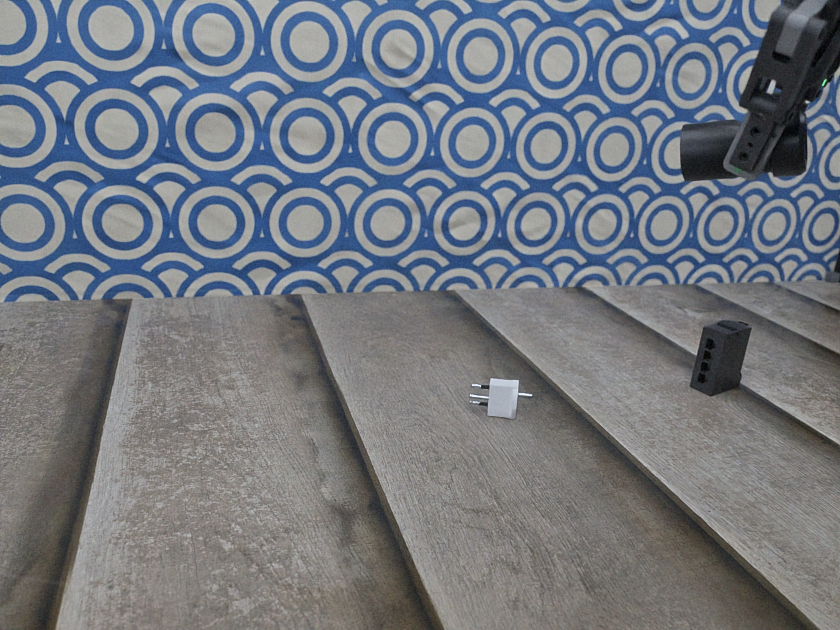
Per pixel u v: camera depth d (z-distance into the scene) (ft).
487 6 3.035
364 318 2.993
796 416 2.387
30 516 1.584
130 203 2.877
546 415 2.266
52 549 1.487
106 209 2.856
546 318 3.168
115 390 2.203
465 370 2.557
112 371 2.329
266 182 3.016
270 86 2.883
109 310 2.858
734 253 3.938
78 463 1.804
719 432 2.237
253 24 2.780
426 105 3.109
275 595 1.417
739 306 3.569
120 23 2.636
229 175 2.959
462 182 3.290
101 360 2.403
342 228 3.192
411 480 1.854
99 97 2.703
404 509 1.730
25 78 2.602
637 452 2.080
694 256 3.858
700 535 1.710
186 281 3.061
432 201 3.278
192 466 1.836
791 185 3.894
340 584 1.463
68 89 2.660
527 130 3.296
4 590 1.361
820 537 1.731
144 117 2.779
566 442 2.107
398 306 3.173
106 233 2.889
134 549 1.512
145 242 2.950
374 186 3.168
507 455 2.011
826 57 1.158
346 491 1.784
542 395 2.405
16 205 2.746
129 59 2.689
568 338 2.947
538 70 3.209
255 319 2.886
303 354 2.585
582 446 2.091
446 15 2.997
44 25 2.560
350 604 1.410
